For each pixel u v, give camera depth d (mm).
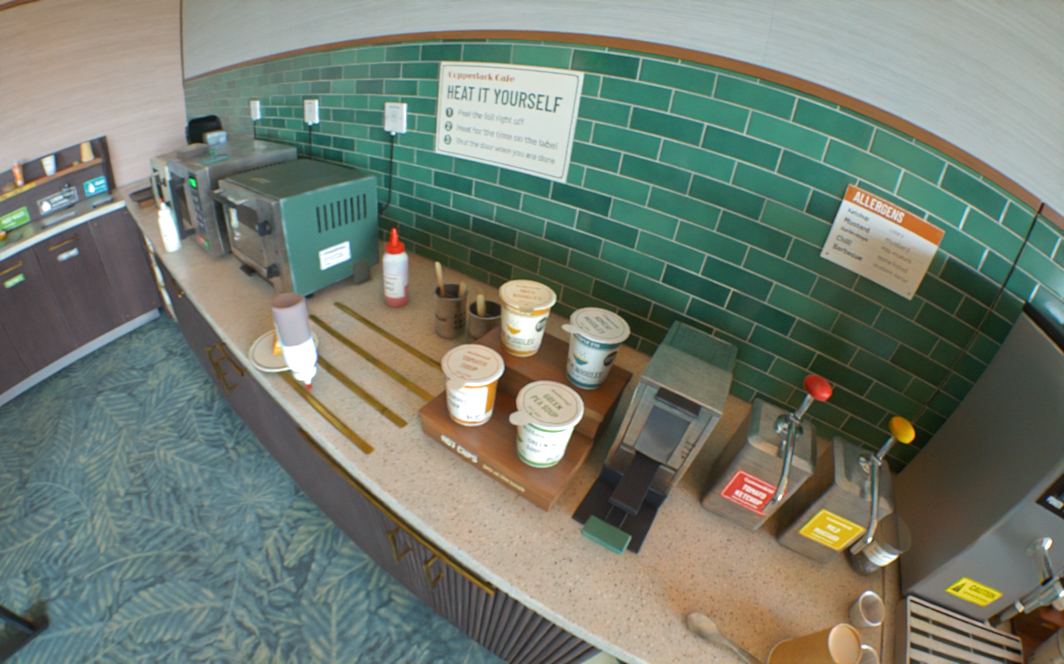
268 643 900
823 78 478
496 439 599
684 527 556
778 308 702
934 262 476
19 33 715
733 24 518
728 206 678
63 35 992
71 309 1506
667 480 542
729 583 474
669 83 630
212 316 841
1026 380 308
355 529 1045
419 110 971
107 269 1663
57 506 944
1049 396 249
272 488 1390
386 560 1023
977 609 302
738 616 429
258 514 1280
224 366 1212
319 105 1188
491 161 922
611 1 608
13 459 978
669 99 645
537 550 511
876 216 515
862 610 404
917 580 384
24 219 1270
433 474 597
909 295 524
